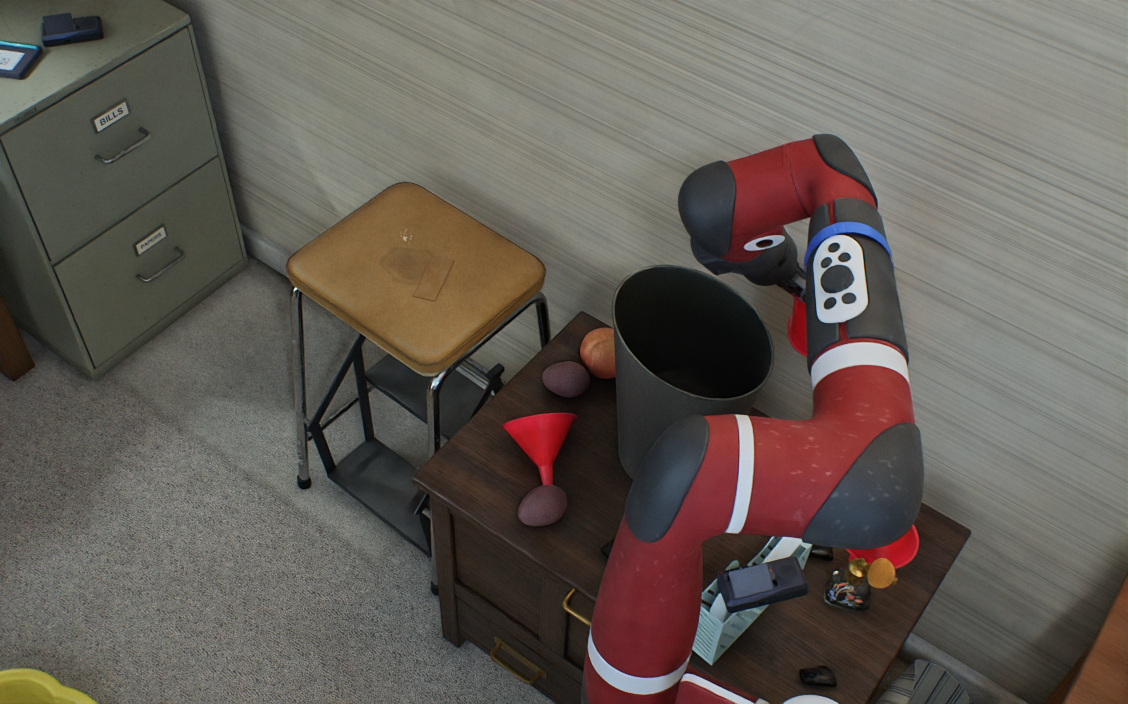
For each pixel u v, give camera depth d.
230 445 2.564
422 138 2.220
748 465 0.994
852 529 1.002
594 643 1.205
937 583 1.764
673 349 1.859
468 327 1.947
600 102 1.872
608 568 1.142
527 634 2.025
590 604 1.803
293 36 2.271
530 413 1.942
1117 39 1.314
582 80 1.866
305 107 2.398
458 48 2.000
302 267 2.020
